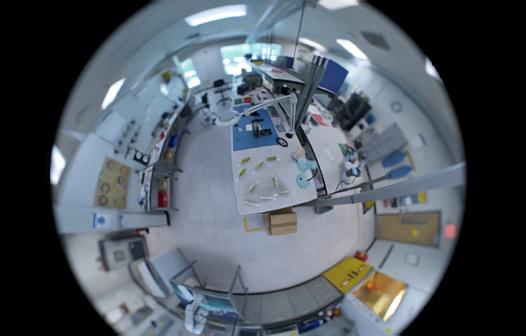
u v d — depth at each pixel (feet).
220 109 7.443
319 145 3.038
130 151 1.637
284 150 2.931
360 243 3.740
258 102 3.759
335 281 2.002
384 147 2.403
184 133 6.157
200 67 5.149
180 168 5.693
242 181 2.664
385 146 2.272
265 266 4.027
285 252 4.286
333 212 4.825
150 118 2.647
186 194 5.174
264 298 2.555
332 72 0.781
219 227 4.702
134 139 1.692
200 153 5.975
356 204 4.848
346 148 3.086
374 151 3.630
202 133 6.532
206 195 5.185
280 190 2.596
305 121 3.221
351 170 2.154
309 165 1.723
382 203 3.425
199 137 6.421
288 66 2.126
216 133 6.440
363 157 1.693
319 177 4.629
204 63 4.733
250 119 3.335
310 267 3.801
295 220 3.310
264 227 4.742
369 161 4.495
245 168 2.766
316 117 3.540
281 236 4.583
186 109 5.607
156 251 3.450
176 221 4.619
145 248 2.953
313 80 1.280
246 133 3.116
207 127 6.709
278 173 2.724
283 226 3.258
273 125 3.234
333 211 4.844
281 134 3.117
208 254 4.147
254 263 4.097
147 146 3.073
